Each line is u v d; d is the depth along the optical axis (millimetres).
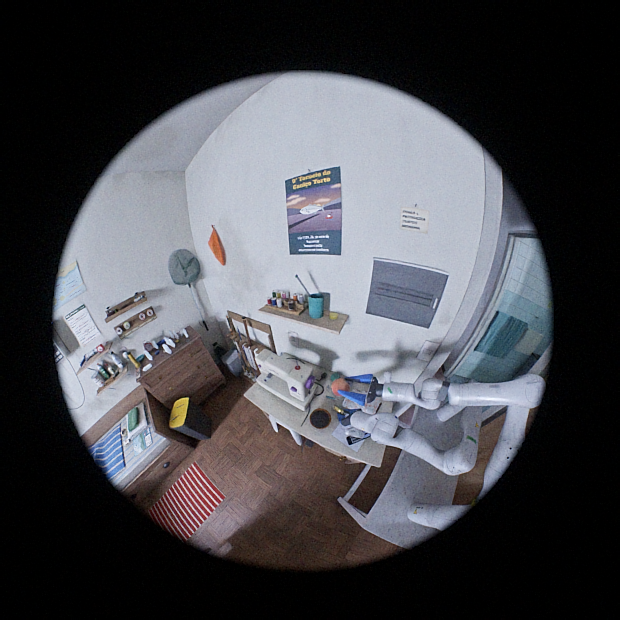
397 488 261
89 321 353
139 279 758
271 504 533
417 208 294
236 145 400
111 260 458
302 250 620
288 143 334
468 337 1047
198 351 1193
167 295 1069
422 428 464
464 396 197
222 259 940
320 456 916
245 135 345
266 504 528
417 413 546
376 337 650
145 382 693
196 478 588
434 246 329
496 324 717
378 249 456
